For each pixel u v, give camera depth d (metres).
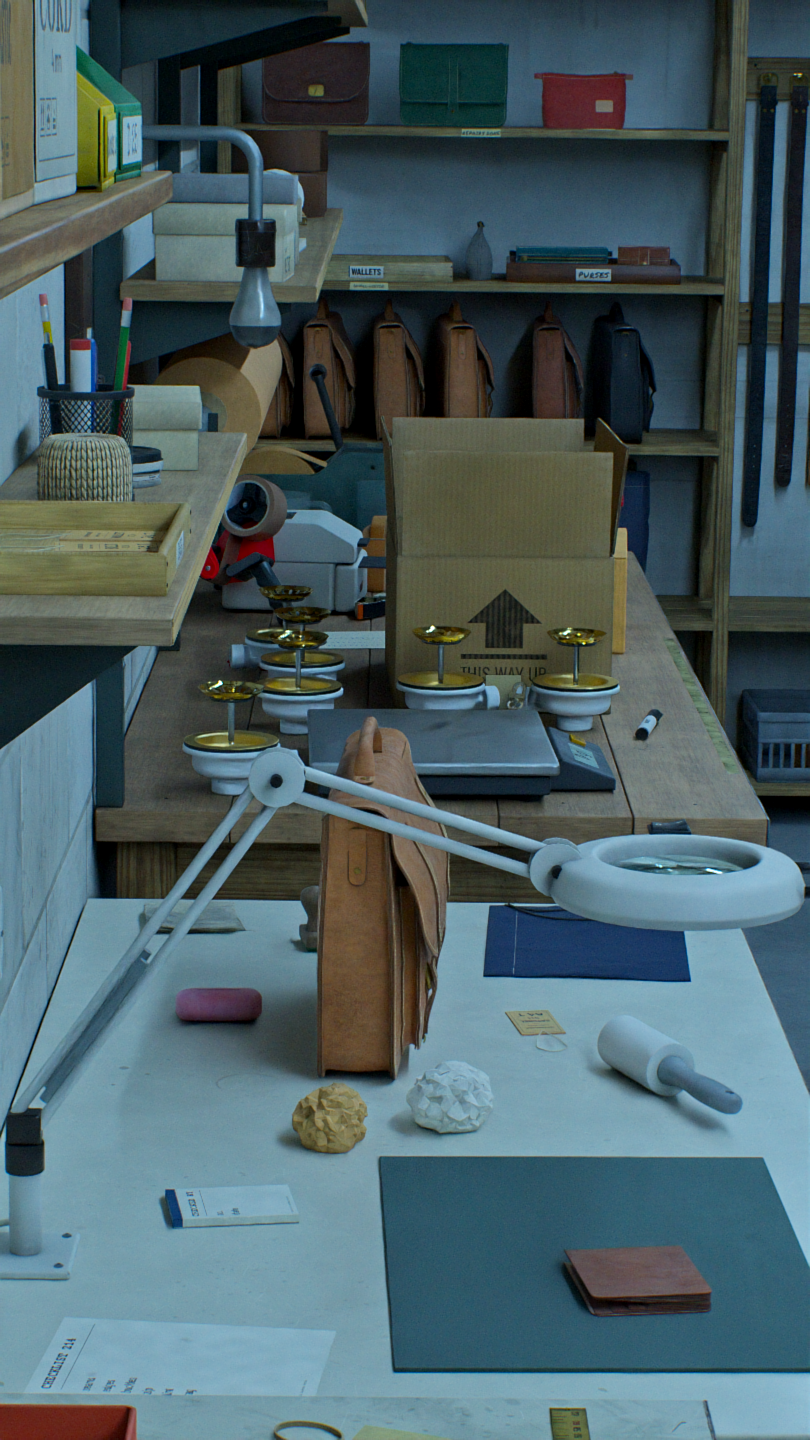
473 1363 2.407
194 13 3.694
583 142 7.782
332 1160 2.864
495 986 3.417
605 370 7.573
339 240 7.825
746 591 7.997
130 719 4.432
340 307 7.856
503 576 4.419
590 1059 3.168
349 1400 2.147
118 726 3.842
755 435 7.863
